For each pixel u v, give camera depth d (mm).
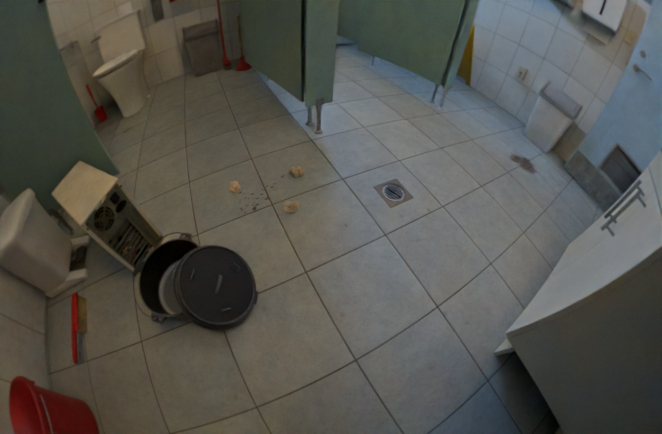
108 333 515
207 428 433
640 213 274
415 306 699
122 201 524
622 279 227
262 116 1240
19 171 337
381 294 716
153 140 1100
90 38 854
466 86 1904
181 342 563
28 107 259
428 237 850
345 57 1991
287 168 999
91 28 794
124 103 1191
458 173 1081
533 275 781
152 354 521
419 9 1082
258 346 595
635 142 703
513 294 733
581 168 1177
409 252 808
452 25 1010
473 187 1035
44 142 387
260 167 994
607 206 1050
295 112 1279
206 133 1134
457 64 1199
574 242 699
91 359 443
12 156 281
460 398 532
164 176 935
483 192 1023
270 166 1001
